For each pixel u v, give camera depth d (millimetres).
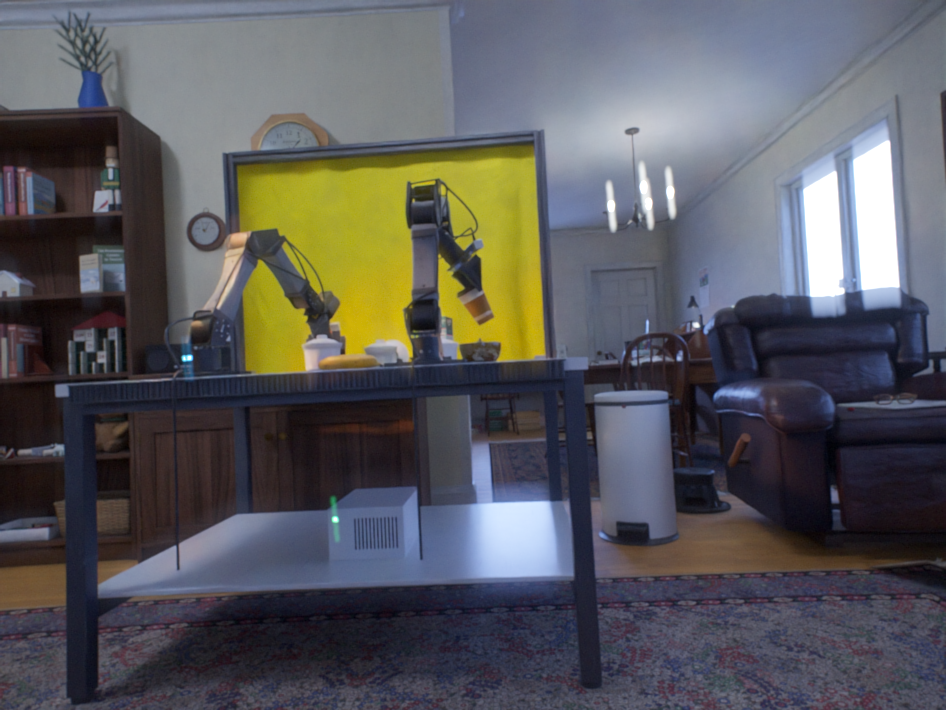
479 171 2371
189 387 1401
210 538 1958
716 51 3795
